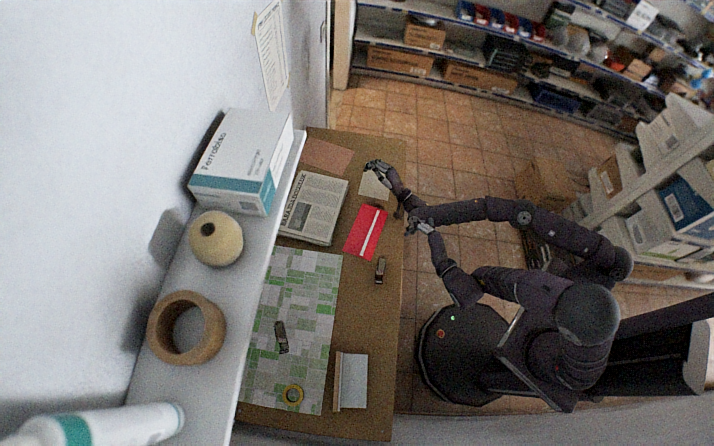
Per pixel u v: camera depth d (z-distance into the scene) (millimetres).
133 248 325
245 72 575
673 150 1287
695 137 1104
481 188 2333
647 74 2266
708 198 1037
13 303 163
